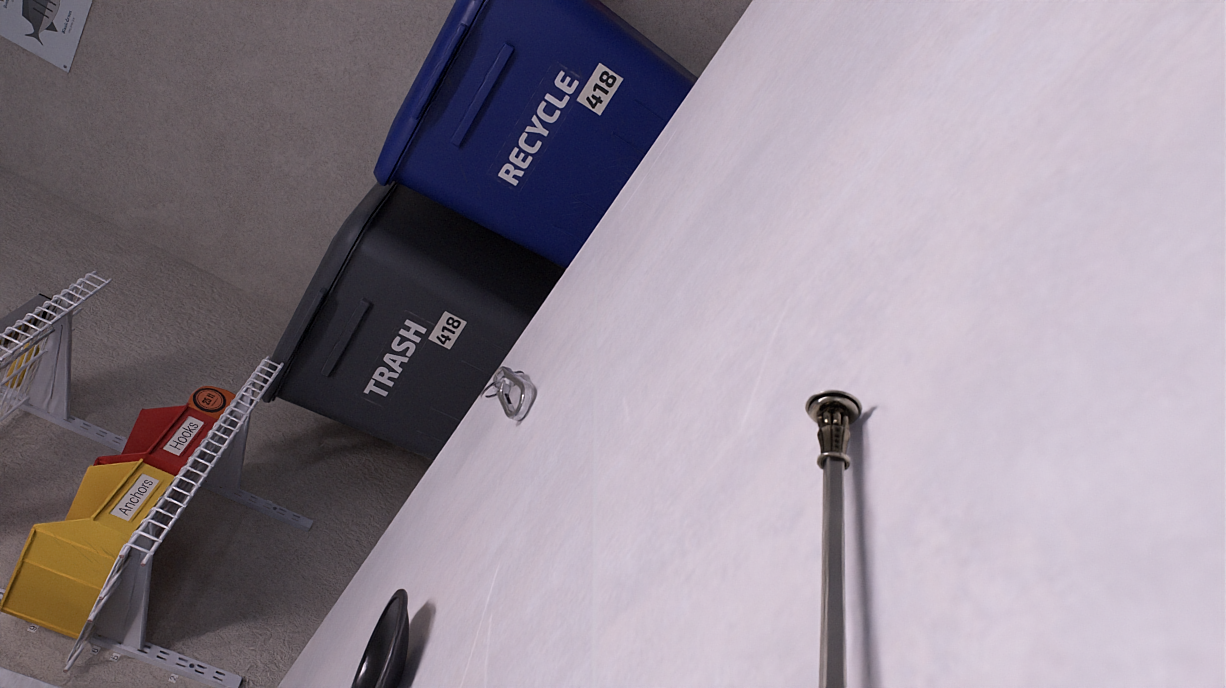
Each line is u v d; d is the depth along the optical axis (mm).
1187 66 138
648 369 299
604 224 499
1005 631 115
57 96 1944
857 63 269
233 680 1295
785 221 256
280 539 1593
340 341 1564
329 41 1903
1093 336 127
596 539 263
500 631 299
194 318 1983
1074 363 128
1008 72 186
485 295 1583
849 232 215
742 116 355
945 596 128
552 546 295
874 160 223
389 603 414
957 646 121
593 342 385
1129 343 121
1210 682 90
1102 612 104
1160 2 153
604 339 371
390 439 1709
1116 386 119
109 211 2084
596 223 1472
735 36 442
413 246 1540
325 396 1639
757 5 433
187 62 1916
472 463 490
